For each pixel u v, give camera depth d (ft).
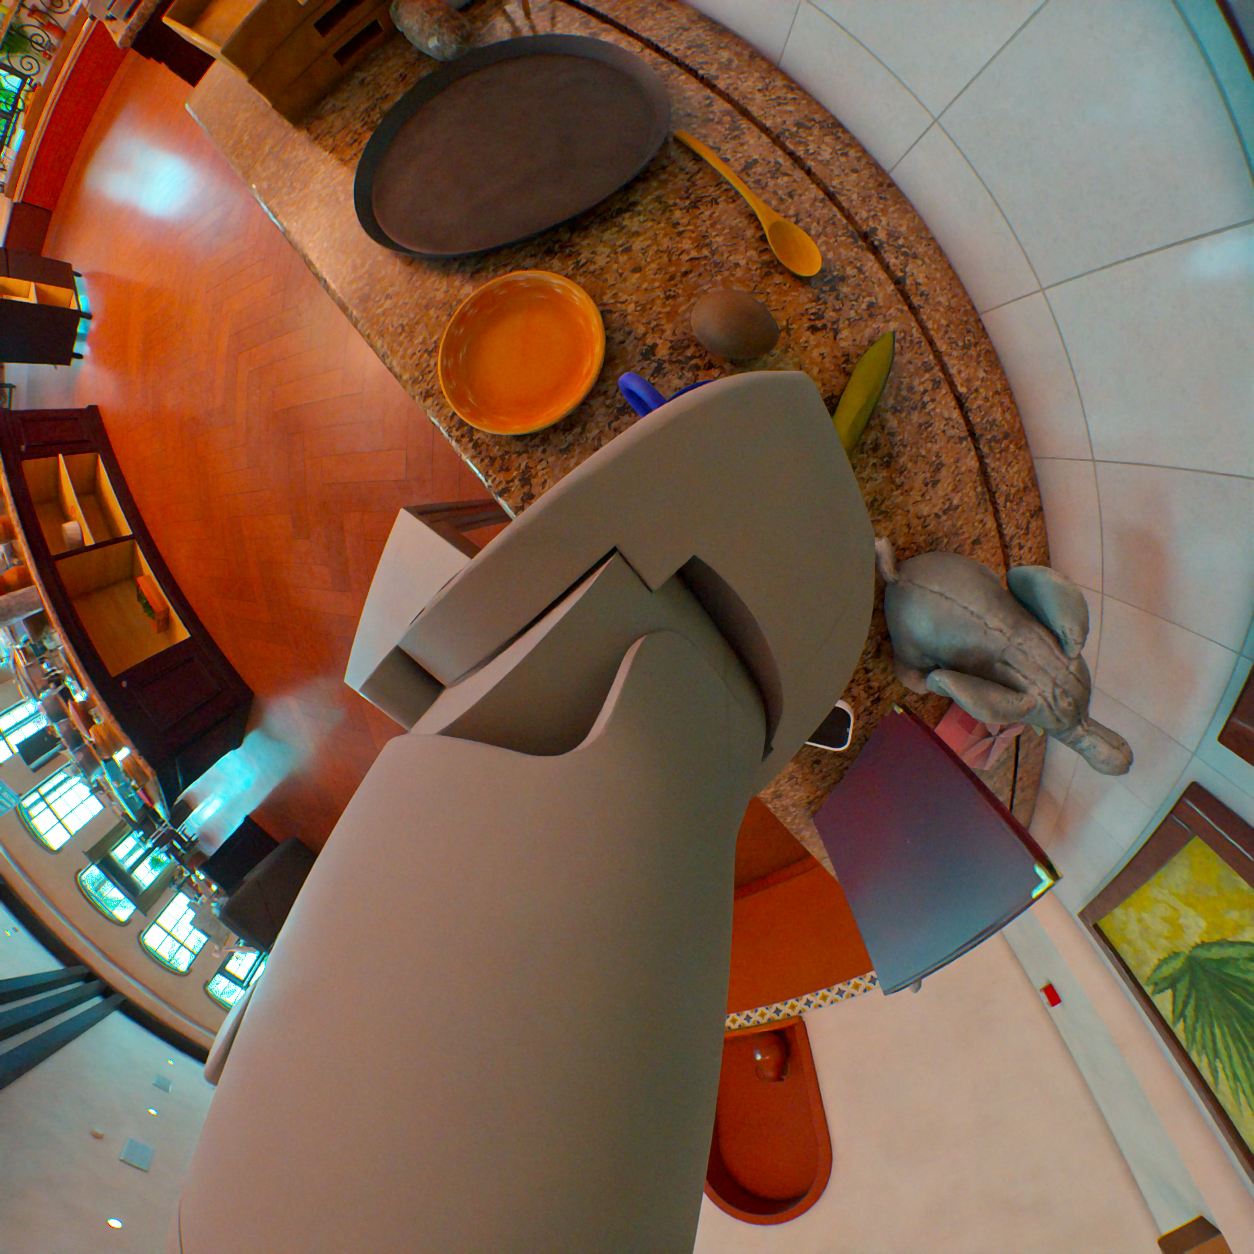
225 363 2.447
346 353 2.825
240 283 1.886
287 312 2.365
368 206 0.497
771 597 0.203
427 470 3.575
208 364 2.357
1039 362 0.592
